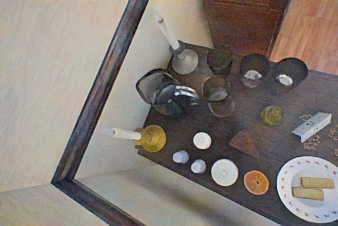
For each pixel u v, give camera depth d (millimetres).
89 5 414
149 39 644
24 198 385
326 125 541
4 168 369
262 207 554
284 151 562
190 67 694
